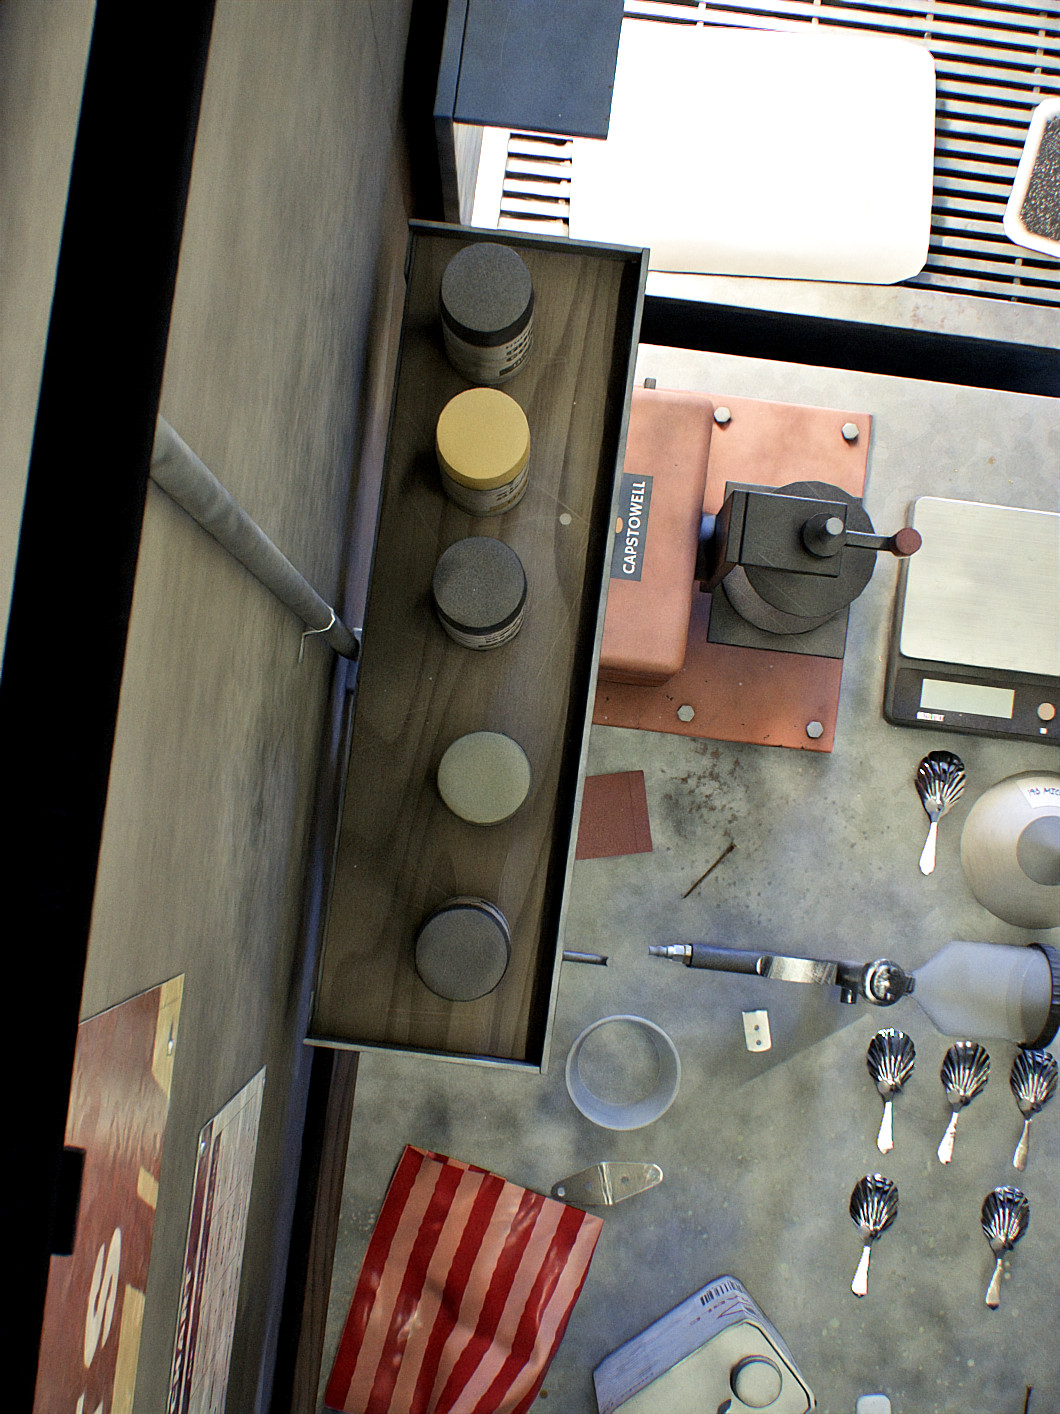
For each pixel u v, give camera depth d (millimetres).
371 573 2185
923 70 2724
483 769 1948
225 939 1635
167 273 628
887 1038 2681
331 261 1769
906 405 2712
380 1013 2169
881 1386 2673
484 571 1954
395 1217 2666
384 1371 2660
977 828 2680
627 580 2444
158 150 623
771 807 2696
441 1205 2663
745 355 3006
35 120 772
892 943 2691
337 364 1920
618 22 2121
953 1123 2679
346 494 2164
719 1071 2685
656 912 2692
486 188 2740
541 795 2176
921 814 2696
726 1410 2407
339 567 2189
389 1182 2680
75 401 619
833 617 2645
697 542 2454
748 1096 2684
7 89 730
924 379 3009
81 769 617
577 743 2180
